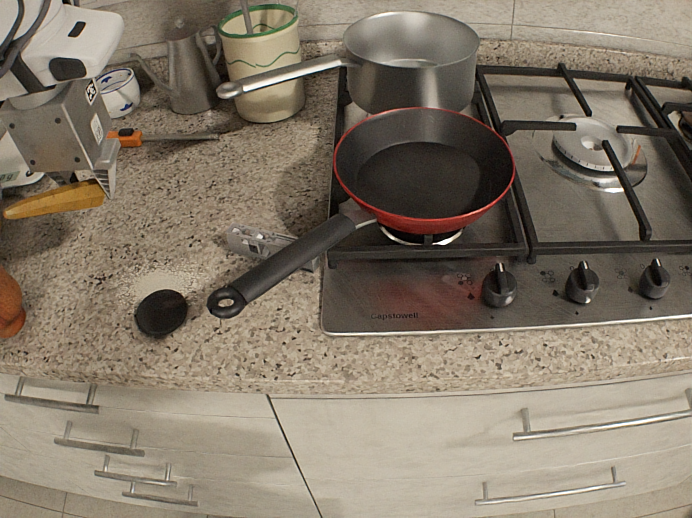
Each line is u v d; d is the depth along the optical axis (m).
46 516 1.211
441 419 0.669
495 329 0.530
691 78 0.863
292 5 0.834
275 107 0.779
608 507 1.178
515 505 1.037
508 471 0.846
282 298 0.578
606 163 0.666
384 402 0.630
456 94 0.673
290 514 1.078
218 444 0.759
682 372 0.597
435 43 0.770
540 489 0.950
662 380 0.610
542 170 0.689
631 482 0.983
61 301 0.589
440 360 0.517
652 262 0.534
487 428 0.695
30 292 0.601
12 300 0.528
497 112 0.738
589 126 0.735
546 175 0.682
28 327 0.564
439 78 0.642
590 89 0.831
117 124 0.843
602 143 0.665
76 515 1.224
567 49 0.855
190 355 0.534
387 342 0.535
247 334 0.549
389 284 0.576
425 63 0.797
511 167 0.566
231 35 0.688
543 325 0.528
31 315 0.576
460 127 0.638
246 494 0.967
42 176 0.742
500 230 0.619
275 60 0.722
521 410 0.649
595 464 0.853
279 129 0.788
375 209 0.528
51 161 0.438
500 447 0.753
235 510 1.081
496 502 0.858
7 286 0.523
